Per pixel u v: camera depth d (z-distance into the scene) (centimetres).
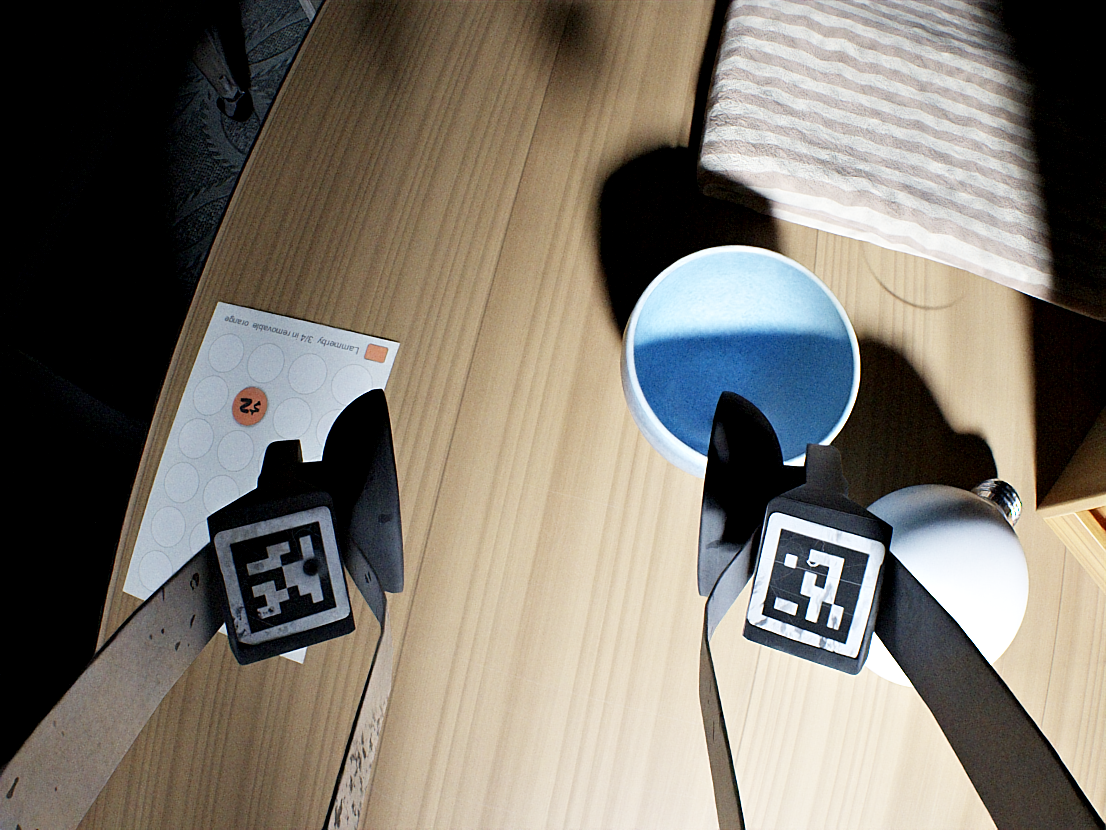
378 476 11.8
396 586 12.6
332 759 28.3
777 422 29.4
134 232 119.7
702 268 27.2
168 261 117.6
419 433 31.5
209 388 32.4
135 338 114.4
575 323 32.4
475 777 28.0
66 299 117.4
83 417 68.3
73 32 47.3
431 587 29.9
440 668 29.1
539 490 30.7
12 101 46.0
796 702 28.1
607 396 31.5
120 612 30.1
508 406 31.6
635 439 31.0
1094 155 31.3
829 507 9.8
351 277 33.5
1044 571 28.7
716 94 32.5
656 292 26.7
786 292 27.6
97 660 6.5
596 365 31.9
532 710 28.5
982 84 31.9
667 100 35.1
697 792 27.4
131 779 28.2
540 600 29.6
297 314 33.2
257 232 34.4
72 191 44.0
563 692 28.7
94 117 44.6
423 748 28.3
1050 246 30.0
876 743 27.4
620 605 29.4
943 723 7.4
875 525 9.3
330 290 33.4
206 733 28.7
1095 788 26.0
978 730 6.5
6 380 55.6
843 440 30.6
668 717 28.2
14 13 48.8
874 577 9.3
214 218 119.1
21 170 44.0
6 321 42.0
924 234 30.1
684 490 30.4
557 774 27.9
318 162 35.2
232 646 9.6
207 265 34.1
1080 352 31.0
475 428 31.5
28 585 104.8
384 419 12.3
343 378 32.2
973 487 28.8
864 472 30.2
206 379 32.5
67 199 43.9
